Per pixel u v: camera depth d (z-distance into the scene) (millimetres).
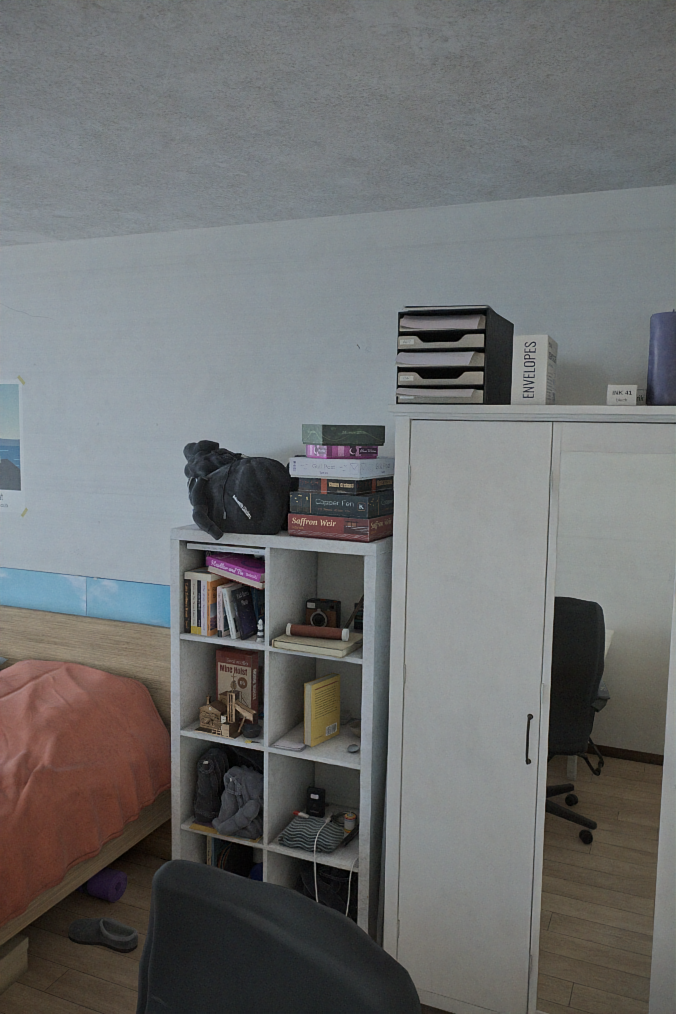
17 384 3564
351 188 2576
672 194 2483
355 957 1086
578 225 2597
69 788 2767
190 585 2854
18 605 3650
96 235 3288
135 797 3021
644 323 2546
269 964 1175
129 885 3222
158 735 3228
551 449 2150
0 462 3641
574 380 2644
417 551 2314
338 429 2534
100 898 3096
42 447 3541
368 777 2613
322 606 2913
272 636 2738
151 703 3299
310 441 2591
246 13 1488
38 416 3534
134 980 2675
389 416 2904
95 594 3472
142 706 3251
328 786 3134
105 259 3324
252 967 1197
